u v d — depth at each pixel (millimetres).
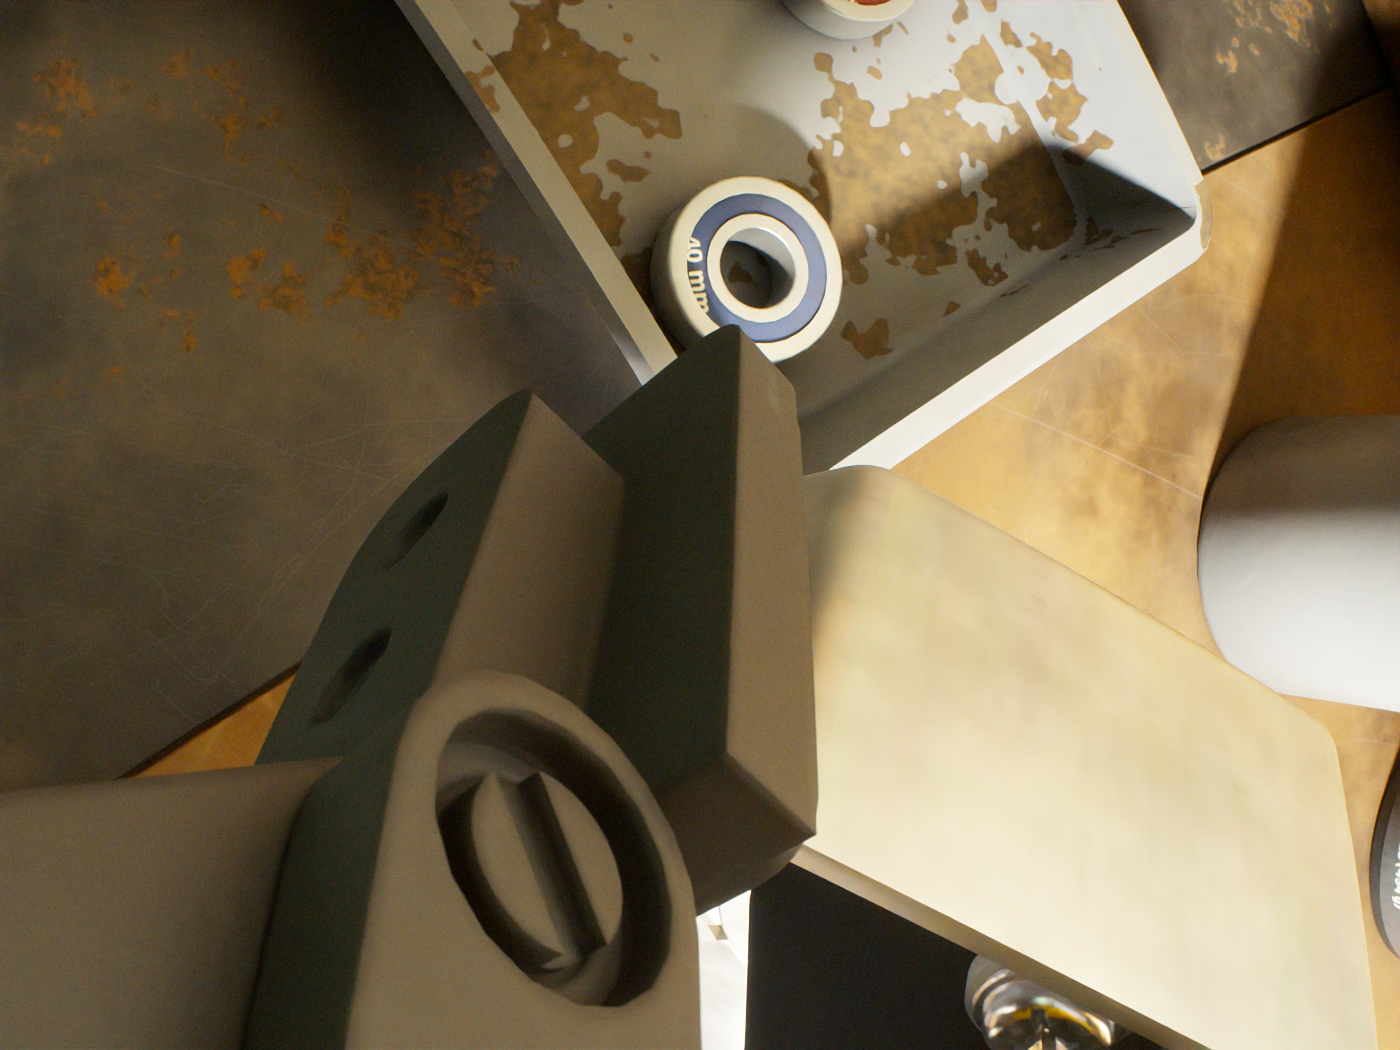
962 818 59
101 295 202
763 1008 88
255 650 226
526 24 208
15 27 184
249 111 201
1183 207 228
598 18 212
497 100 182
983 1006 63
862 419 227
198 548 219
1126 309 264
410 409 224
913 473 258
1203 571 283
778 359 226
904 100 233
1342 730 317
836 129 231
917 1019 75
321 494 223
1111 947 58
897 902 56
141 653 220
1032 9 221
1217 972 59
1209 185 263
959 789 61
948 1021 73
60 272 199
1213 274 269
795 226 221
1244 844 67
